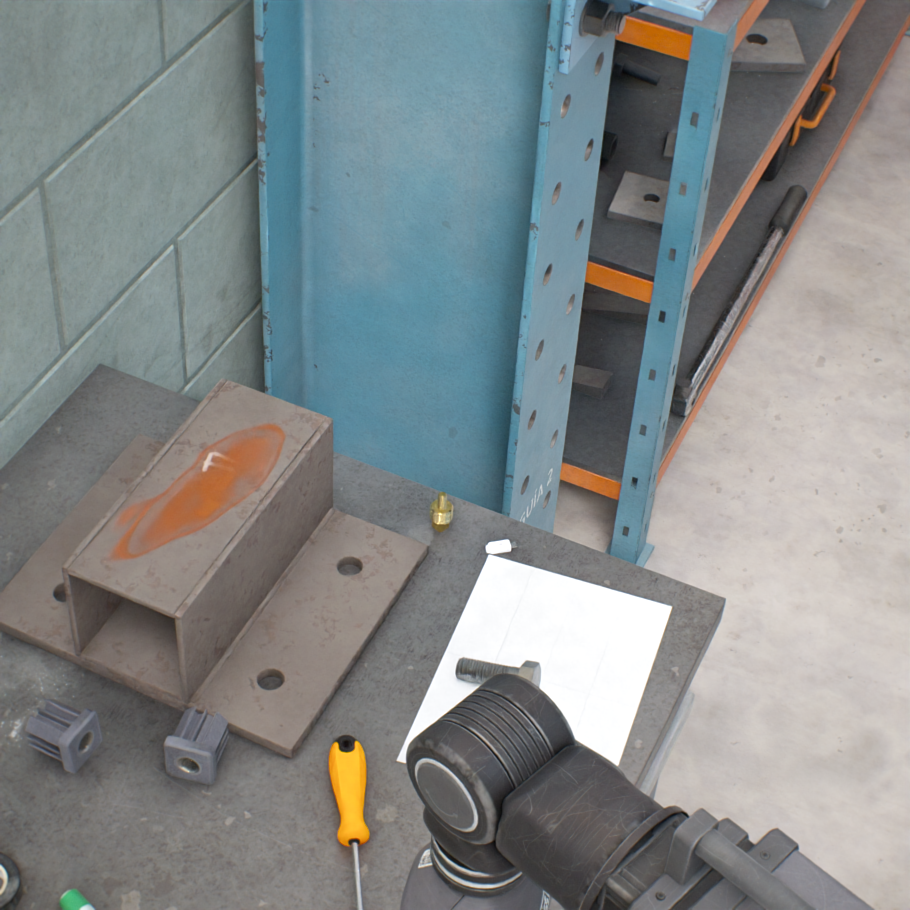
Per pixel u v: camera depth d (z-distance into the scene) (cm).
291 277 197.3
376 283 196.5
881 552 265.0
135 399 171.0
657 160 243.5
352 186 189.0
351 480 164.8
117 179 165.6
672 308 227.0
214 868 134.8
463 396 201.8
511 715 94.5
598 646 152.3
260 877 134.4
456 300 193.0
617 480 251.4
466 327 194.8
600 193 237.3
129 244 172.0
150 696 145.8
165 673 145.5
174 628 148.9
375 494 163.7
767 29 266.8
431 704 147.0
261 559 148.3
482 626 153.2
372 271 195.7
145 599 137.4
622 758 144.1
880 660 250.2
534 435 197.1
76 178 158.8
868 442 281.9
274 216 187.6
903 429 284.5
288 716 143.9
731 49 202.2
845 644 252.0
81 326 168.8
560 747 95.0
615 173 240.8
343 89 181.2
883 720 242.6
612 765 96.6
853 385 291.4
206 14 170.4
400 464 213.8
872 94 354.3
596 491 254.5
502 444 204.0
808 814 231.1
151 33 162.1
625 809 90.3
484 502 211.6
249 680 146.3
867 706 244.2
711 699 243.8
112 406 170.2
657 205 234.1
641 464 246.8
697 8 149.6
